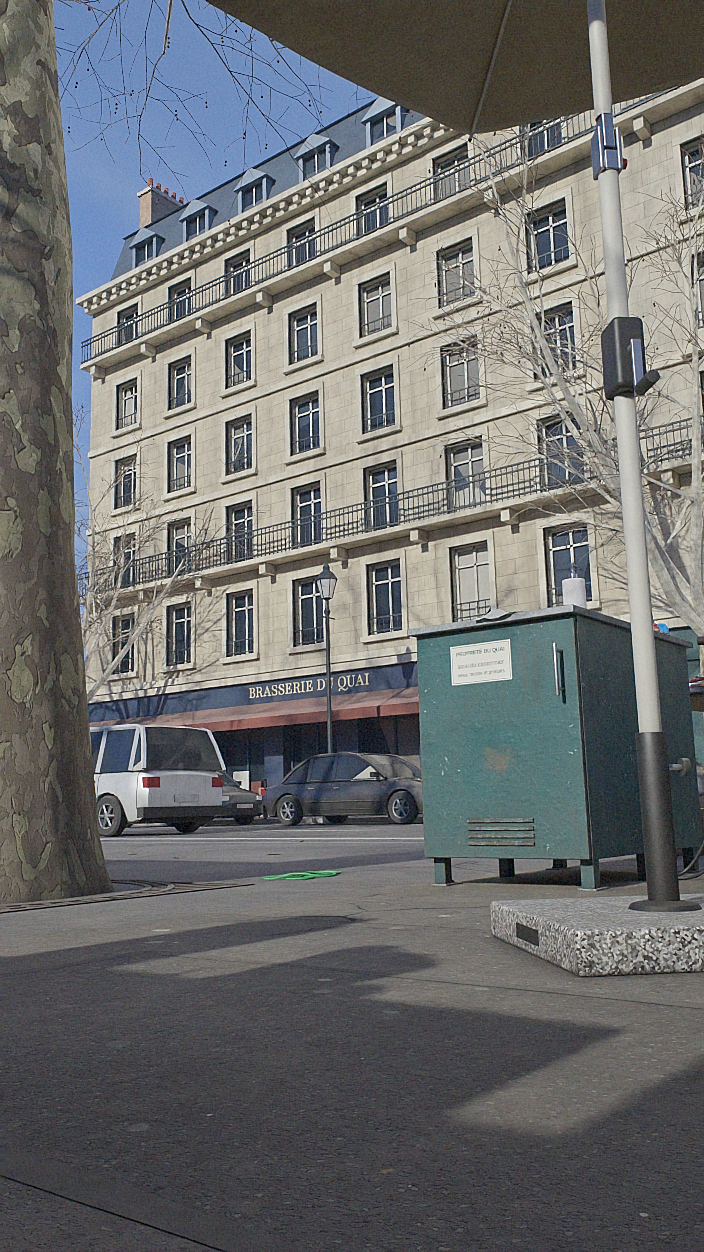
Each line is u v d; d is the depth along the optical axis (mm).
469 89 2853
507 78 2821
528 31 2681
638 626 1773
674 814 3316
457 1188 661
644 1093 863
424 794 3137
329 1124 799
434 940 1859
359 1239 587
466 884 3128
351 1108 840
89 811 3225
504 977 1448
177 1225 612
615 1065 956
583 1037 1071
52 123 3597
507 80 2826
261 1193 661
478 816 3010
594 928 1456
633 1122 787
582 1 2582
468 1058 994
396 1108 837
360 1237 590
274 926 2144
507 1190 655
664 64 2713
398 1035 1100
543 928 1585
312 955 1709
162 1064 1002
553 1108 827
